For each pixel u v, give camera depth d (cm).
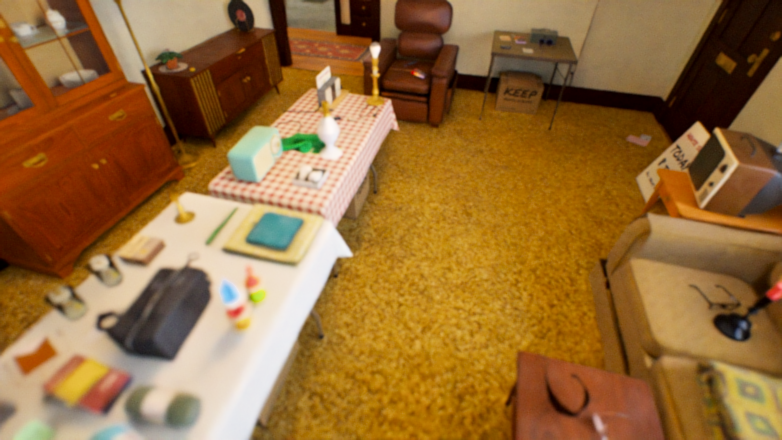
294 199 166.3
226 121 335.2
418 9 363.9
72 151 210.0
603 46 378.7
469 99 425.2
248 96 359.7
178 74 283.8
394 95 354.9
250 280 116.0
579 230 261.8
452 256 240.5
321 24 650.5
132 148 247.6
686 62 359.2
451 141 353.1
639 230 183.6
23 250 205.2
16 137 190.1
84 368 99.4
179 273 114.4
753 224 185.1
